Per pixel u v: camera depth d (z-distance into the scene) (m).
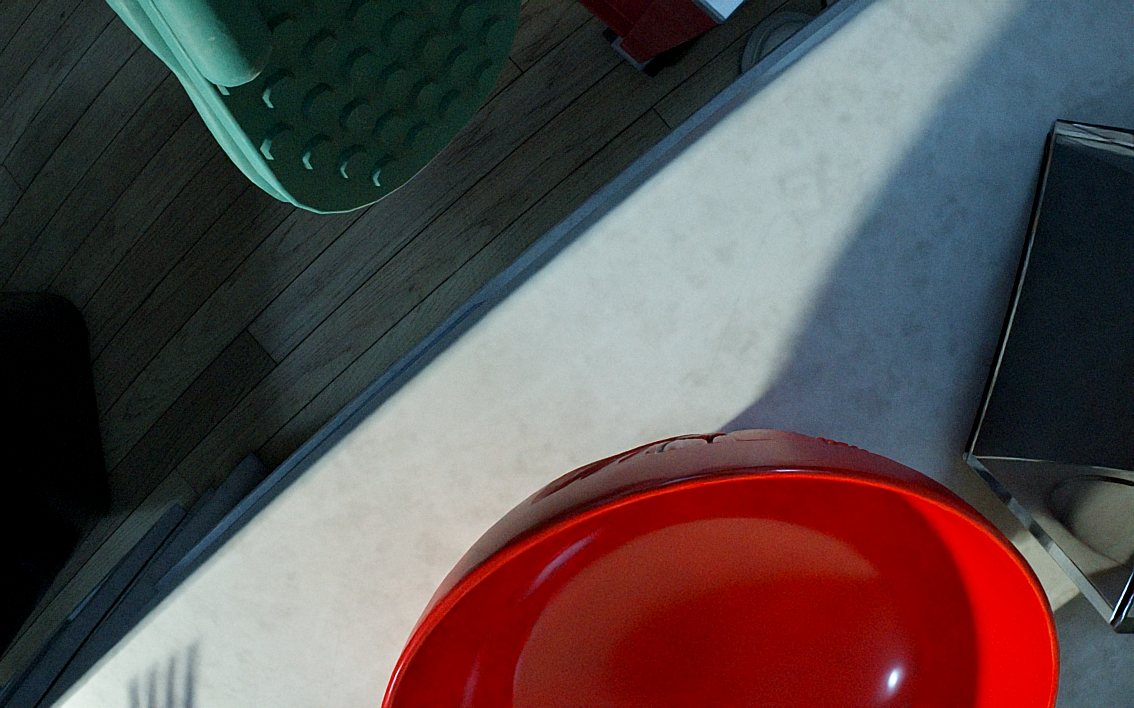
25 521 0.817
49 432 0.889
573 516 0.121
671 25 0.449
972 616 0.157
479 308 0.198
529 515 0.130
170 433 1.043
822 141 0.173
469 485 0.192
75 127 0.938
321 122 0.066
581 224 0.191
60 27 0.904
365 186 0.076
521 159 0.961
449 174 0.964
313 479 0.192
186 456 1.051
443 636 0.152
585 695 0.183
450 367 0.185
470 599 0.156
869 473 0.120
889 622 0.175
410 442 0.190
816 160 0.174
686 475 0.120
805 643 0.182
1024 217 0.177
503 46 0.079
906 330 0.184
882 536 0.166
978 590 0.152
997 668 0.152
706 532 0.173
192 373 1.022
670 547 0.174
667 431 0.189
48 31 0.903
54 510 0.891
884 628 0.176
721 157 0.174
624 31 0.732
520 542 0.122
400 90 0.070
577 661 0.181
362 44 0.064
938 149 0.174
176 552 0.796
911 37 0.167
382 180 0.076
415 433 0.189
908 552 0.164
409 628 0.202
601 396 0.187
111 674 0.209
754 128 0.173
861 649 0.179
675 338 0.184
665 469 0.124
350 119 0.068
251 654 0.205
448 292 0.999
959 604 0.160
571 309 0.182
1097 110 0.171
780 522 0.171
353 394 1.029
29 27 0.900
